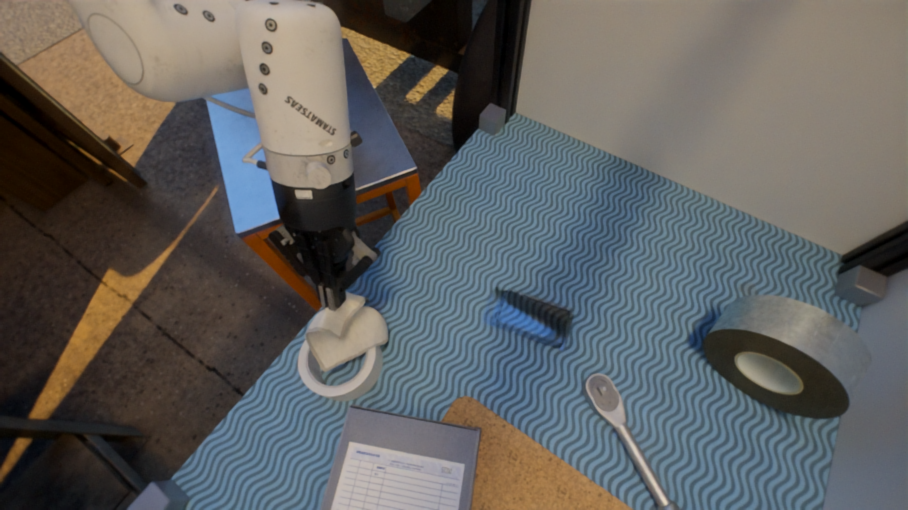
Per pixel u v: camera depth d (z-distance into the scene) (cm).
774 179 57.0
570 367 52.7
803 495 45.3
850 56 42.1
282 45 26.4
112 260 148.8
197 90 28.8
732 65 49.0
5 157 142.5
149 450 117.2
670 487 45.9
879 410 44.7
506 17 58.4
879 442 42.6
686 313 56.0
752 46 46.4
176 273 145.6
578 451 47.9
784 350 40.9
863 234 55.7
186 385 126.1
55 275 146.2
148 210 159.7
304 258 40.2
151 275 145.4
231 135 72.4
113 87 196.6
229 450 48.7
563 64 62.3
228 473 47.5
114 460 98.9
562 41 59.5
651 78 56.0
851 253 57.9
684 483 46.1
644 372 52.2
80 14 25.2
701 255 60.4
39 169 152.4
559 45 60.3
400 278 59.6
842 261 59.1
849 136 47.7
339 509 41.7
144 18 24.3
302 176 32.0
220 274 145.0
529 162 70.0
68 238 153.9
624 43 54.5
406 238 63.0
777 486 45.8
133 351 131.7
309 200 33.4
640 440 48.4
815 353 39.1
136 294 141.8
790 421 49.0
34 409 123.5
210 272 145.5
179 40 25.9
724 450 47.6
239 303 139.3
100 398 124.7
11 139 141.6
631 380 51.8
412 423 45.2
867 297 54.1
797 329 40.7
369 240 150.7
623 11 51.5
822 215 57.0
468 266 60.3
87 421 121.4
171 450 117.1
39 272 146.9
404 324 56.1
